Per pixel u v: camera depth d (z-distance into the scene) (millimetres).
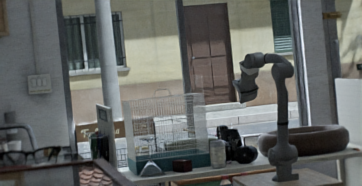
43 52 5378
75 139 5398
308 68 5773
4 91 5328
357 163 4209
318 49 5786
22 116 5356
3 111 5329
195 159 3895
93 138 3733
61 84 5407
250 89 3799
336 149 3980
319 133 3941
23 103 5356
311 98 5782
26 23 5351
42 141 5387
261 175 3695
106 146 3702
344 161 4366
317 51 5785
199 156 3899
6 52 5326
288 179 3477
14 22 5334
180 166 3791
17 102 5348
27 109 5362
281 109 3468
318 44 5786
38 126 5379
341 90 4313
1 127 4836
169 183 5200
